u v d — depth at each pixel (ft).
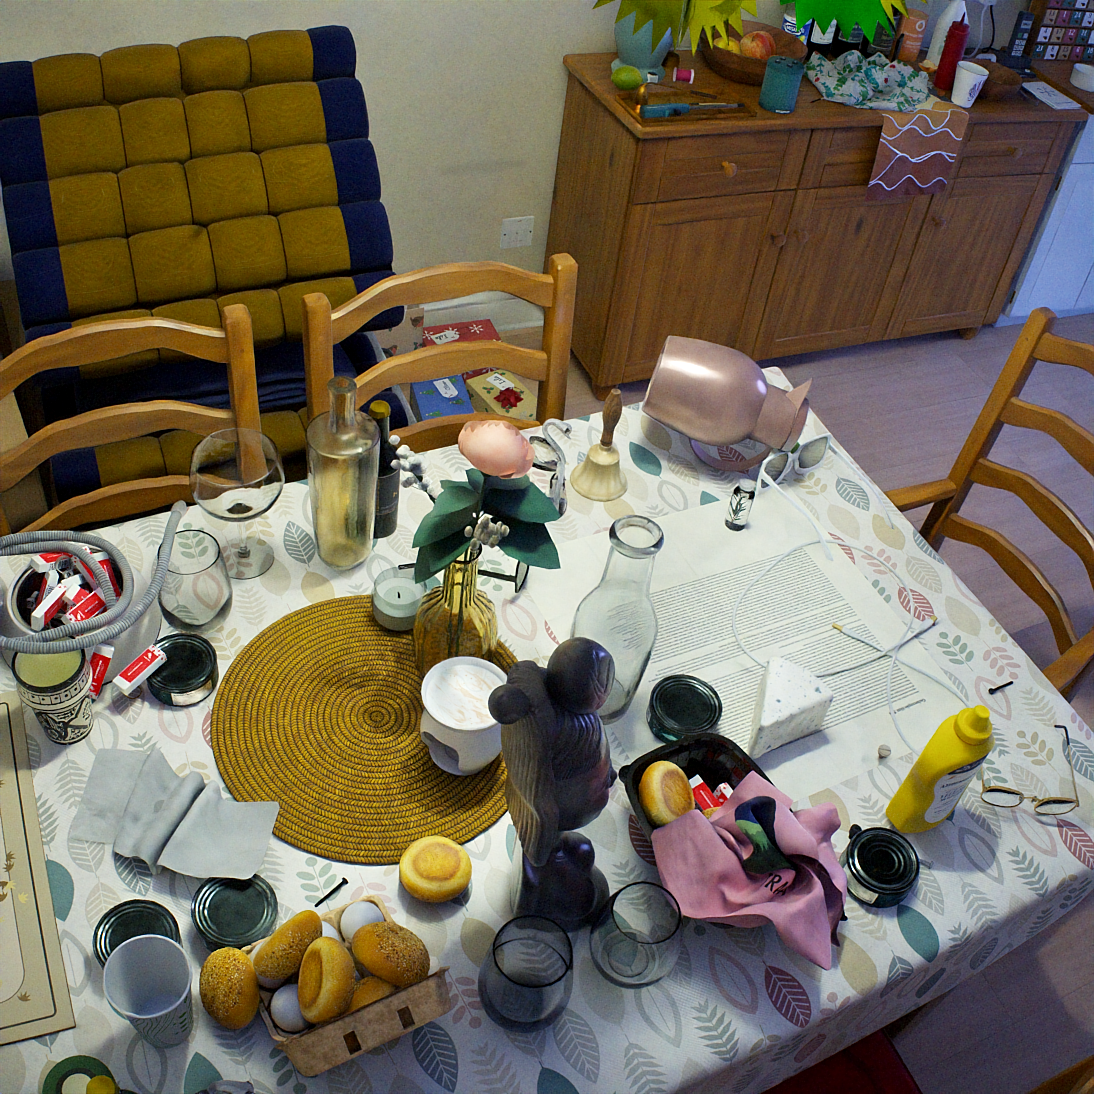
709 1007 3.626
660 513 5.261
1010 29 10.321
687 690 4.434
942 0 9.795
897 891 3.877
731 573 5.040
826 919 3.527
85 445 4.861
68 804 3.889
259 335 5.509
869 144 8.889
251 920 3.579
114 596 4.221
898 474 9.700
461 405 9.282
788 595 4.983
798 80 8.234
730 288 9.452
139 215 5.302
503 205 9.653
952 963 4.071
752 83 8.704
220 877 3.668
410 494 5.167
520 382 10.005
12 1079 3.188
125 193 5.283
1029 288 11.101
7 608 4.209
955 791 4.040
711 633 4.783
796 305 9.898
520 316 10.519
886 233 9.699
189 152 5.428
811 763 4.367
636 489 5.357
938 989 4.241
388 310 5.721
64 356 4.564
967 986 6.442
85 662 3.887
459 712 3.988
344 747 4.179
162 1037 3.238
